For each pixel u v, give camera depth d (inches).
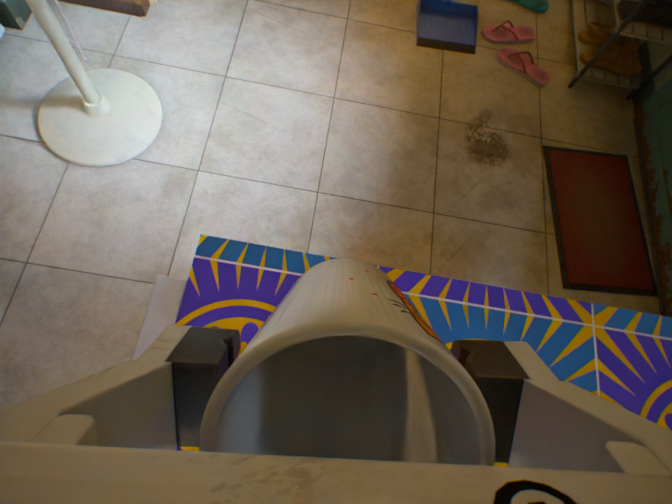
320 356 4.75
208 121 60.68
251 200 57.23
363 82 66.28
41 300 49.79
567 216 61.67
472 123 65.98
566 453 2.81
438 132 64.70
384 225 58.23
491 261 58.21
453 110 66.43
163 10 66.64
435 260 57.31
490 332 18.31
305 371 4.41
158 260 53.00
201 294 17.45
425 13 72.75
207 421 2.57
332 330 2.41
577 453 2.74
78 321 49.46
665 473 2.17
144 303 51.01
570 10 77.40
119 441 2.81
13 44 61.36
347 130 62.88
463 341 3.57
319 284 3.44
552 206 62.22
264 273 18.06
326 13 70.33
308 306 2.83
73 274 51.22
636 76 69.37
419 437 3.42
